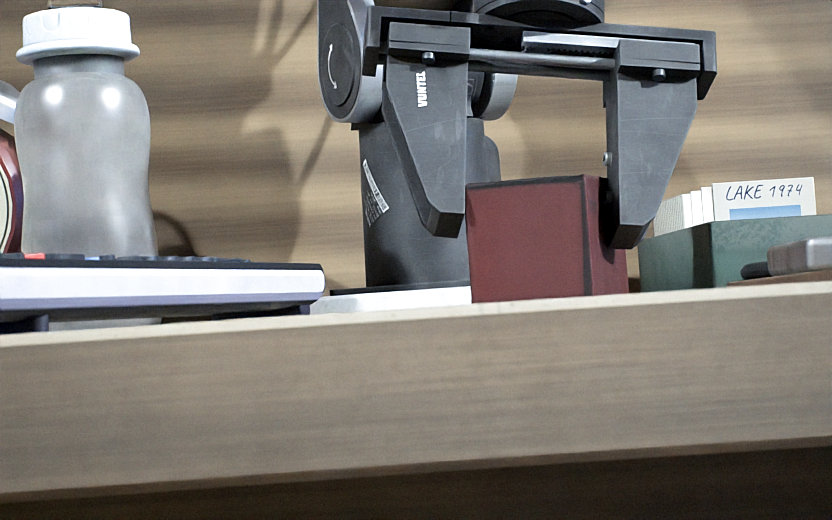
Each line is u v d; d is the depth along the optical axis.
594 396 0.471
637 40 0.754
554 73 0.769
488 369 0.470
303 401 0.468
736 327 0.474
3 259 0.495
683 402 0.472
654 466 0.521
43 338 0.467
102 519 0.513
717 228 0.838
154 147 1.065
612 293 0.747
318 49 0.963
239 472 0.466
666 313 0.473
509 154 1.075
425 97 0.740
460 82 0.745
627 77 0.754
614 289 0.751
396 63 0.746
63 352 0.465
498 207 0.722
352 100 0.923
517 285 0.718
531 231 0.718
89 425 0.465
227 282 0.626
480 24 0.758
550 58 0.760
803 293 0.475
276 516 0.516
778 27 1.087
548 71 0.769
